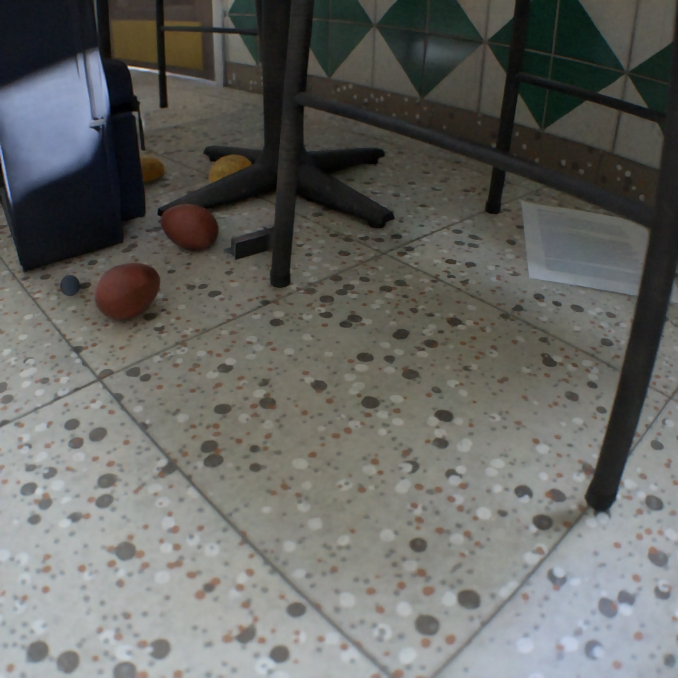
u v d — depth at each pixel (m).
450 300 0.677
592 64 0.914
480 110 1.130
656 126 0.874
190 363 0.571
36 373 0.552
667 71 0.818
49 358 0.573
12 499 0.420
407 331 0.623
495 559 0.391
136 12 1.961
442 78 1.164
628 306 0.678
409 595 0.369
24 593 0.353
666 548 0.389
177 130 1.293
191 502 0.430
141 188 0.788
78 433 0.486
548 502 0.433
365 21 1.243
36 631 0.331
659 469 0.456
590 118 0.962
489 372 0.567
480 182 1.019
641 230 0.876
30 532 0.396
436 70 1.166
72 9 0.588
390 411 0.519
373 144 1.194
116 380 0.547
